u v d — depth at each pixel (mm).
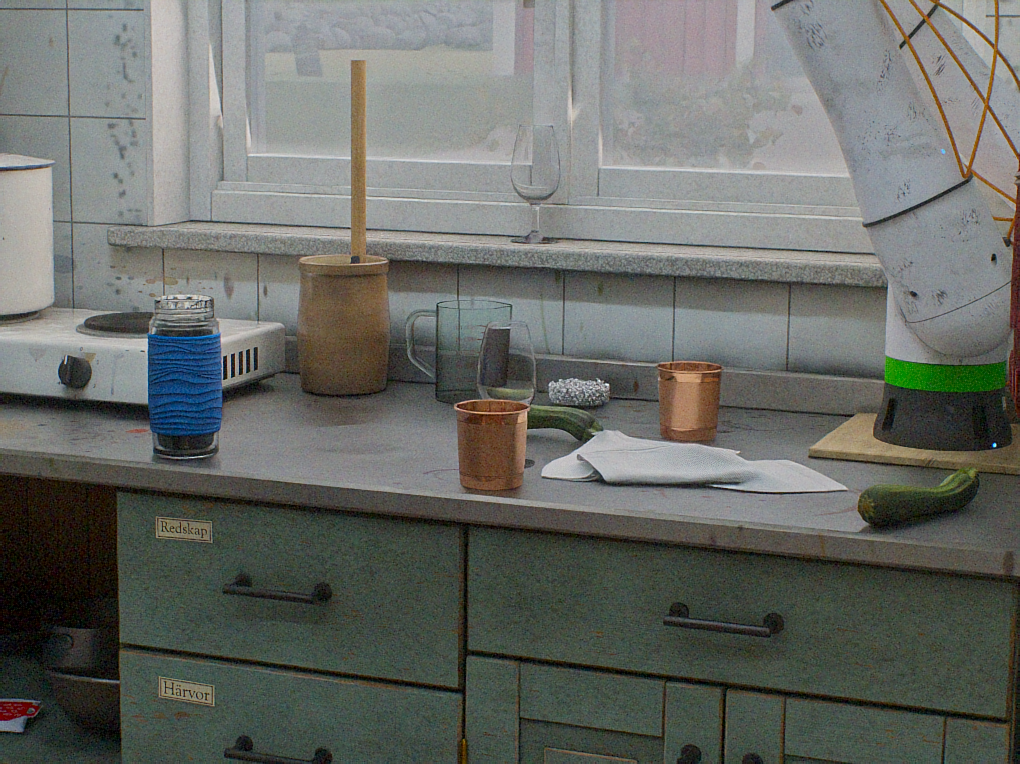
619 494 2125
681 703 2083
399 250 2761
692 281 2650
